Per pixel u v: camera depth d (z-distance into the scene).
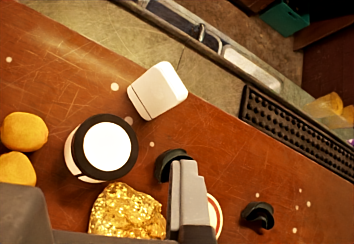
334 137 0.748
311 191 0.629
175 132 0.485
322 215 0.633
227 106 0.587
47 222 0.066
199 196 0.109
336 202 0.670
